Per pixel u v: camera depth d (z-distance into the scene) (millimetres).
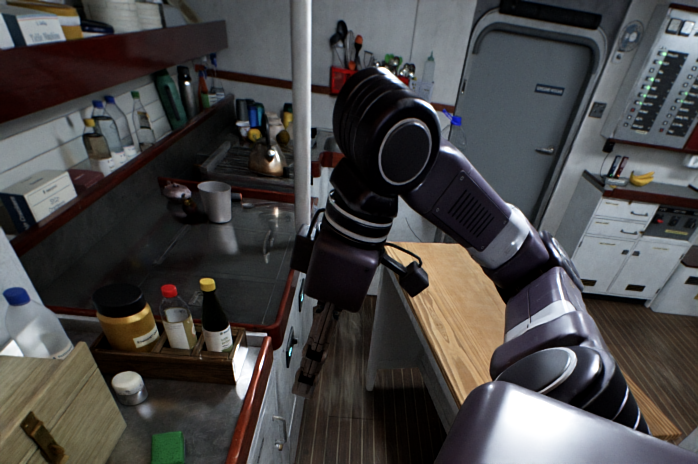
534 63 2839
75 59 1264
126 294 915
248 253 1521
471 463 145
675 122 2875
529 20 2609
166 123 2343
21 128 1381
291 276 1360
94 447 773
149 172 1770
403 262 1690
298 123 1327
